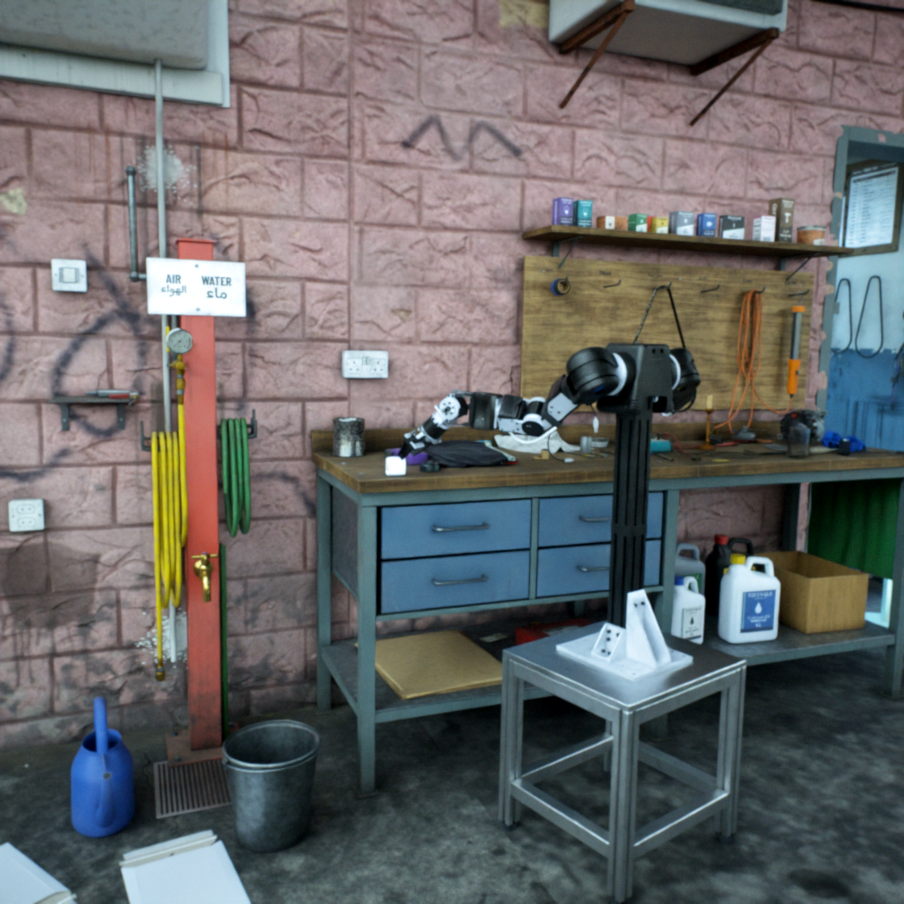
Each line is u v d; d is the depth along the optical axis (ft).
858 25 10.779
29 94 7.501
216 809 7.214
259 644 8.932
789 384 10.718
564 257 9.357
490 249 9.321
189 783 7.618
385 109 8.707
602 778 7.841
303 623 9.086
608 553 8.109
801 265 10.460
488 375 9.511
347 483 7.365
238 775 6.513
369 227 8.798
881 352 14.501
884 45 10.992
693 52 9.485
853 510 10.515
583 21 8.635
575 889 6.252
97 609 8.266
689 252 10.310
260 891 6.161
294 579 8.978
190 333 7.648
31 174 7.606
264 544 8.807
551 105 9.353
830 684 10.168
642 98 9.776
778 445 9.844
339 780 7.725
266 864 6.474
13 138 7.493
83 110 7.673
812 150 10.800
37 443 7.899
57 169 7.671
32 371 7.812
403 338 9.072
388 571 7.284
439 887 6.238
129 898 6.062
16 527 7.771
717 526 10.986
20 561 7.965
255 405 8.600
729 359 10.534
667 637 7.202
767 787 7.751
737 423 10.760
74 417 7.989
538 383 9.581
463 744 8.448
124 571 8.339
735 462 8.565
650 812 7.296
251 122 8.221
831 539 10.850
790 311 10.792
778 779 7.901
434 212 9.018
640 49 9.412
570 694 6.259
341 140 8.550
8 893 6.087
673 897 6.186
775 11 8.652
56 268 7.648
